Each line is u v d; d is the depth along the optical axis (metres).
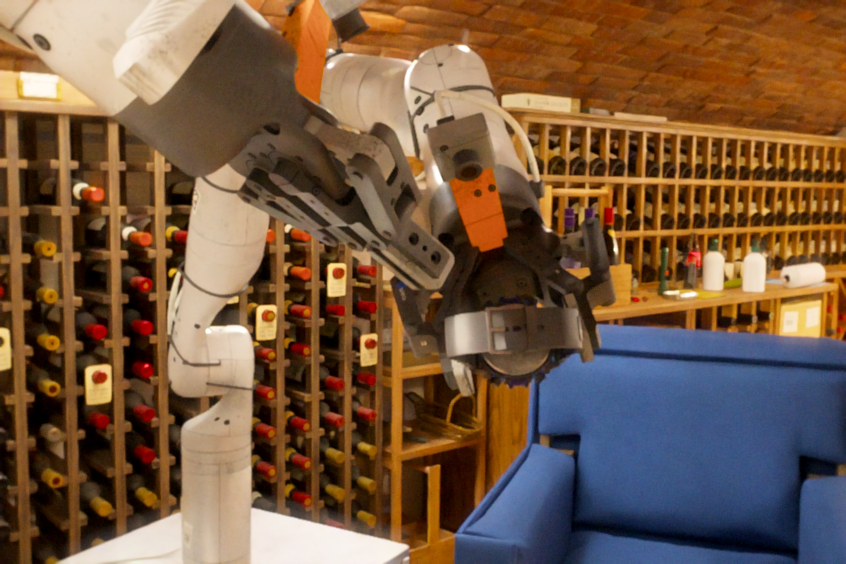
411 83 0.731
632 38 3.022
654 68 3.303
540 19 2.723
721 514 1.977
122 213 2.152
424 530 2.989
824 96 4.111
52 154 2.295
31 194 2.235
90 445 2.386
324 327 2.746
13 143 1.980
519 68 2.976
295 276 2.463
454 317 0.473
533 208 0.581
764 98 3.929
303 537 1.354
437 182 0.621
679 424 2.024
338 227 0.444
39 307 2.270
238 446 1.208
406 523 3.059
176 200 2.442
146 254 2.212
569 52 2.993
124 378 2.251
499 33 2.755
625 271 2.857
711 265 3.353
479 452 2.955
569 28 2.829
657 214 3.402
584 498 2.083
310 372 2.540
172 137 0.378
